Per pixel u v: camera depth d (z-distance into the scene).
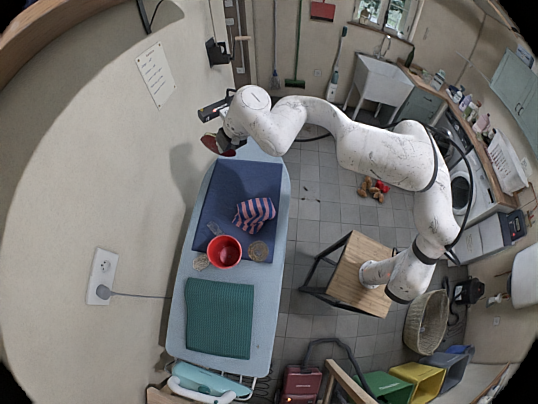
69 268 0.248
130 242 0.482
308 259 1.449
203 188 0.758
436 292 1.006
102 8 0.138
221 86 1.068
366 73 1.397
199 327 0.502
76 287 0.258
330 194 1.707
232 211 0.705
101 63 0.253
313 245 1.499
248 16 1.382
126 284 0.449
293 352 1.110
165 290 0.684
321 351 1.096
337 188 1.733
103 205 0.369
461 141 1.109
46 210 0.198
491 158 0.769
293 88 2.262
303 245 1.503
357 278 0.681
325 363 1.031
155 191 0.604
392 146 0.226
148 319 0.539
